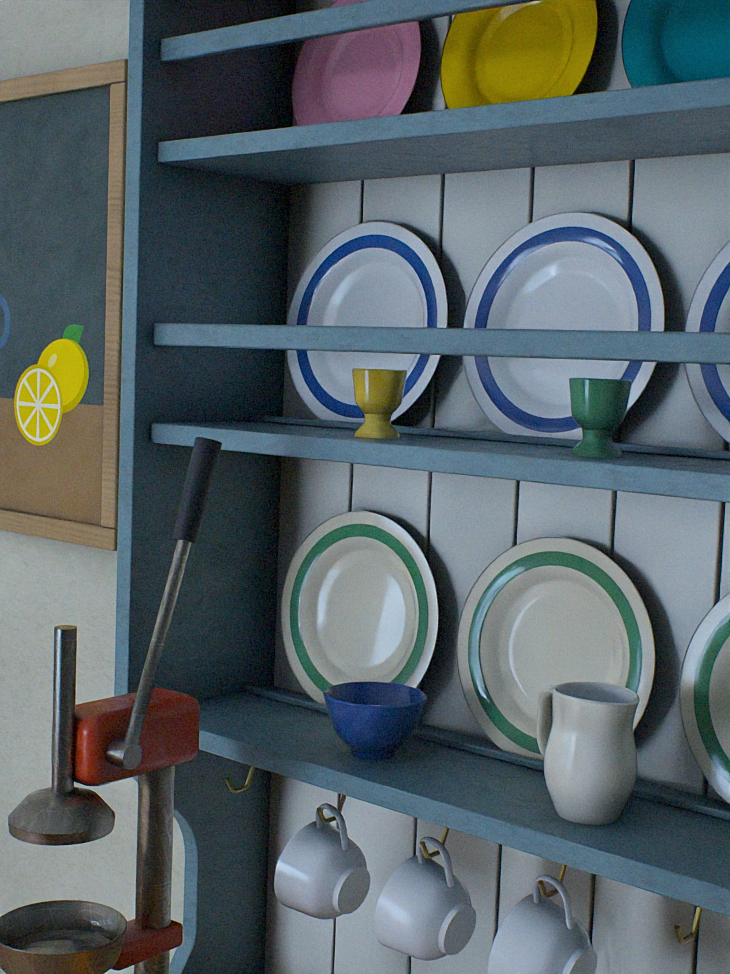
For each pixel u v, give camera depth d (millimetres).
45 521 1813
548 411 1236
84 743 1142
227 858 1492
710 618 1149
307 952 1504
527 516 1289
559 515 1266
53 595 1845
